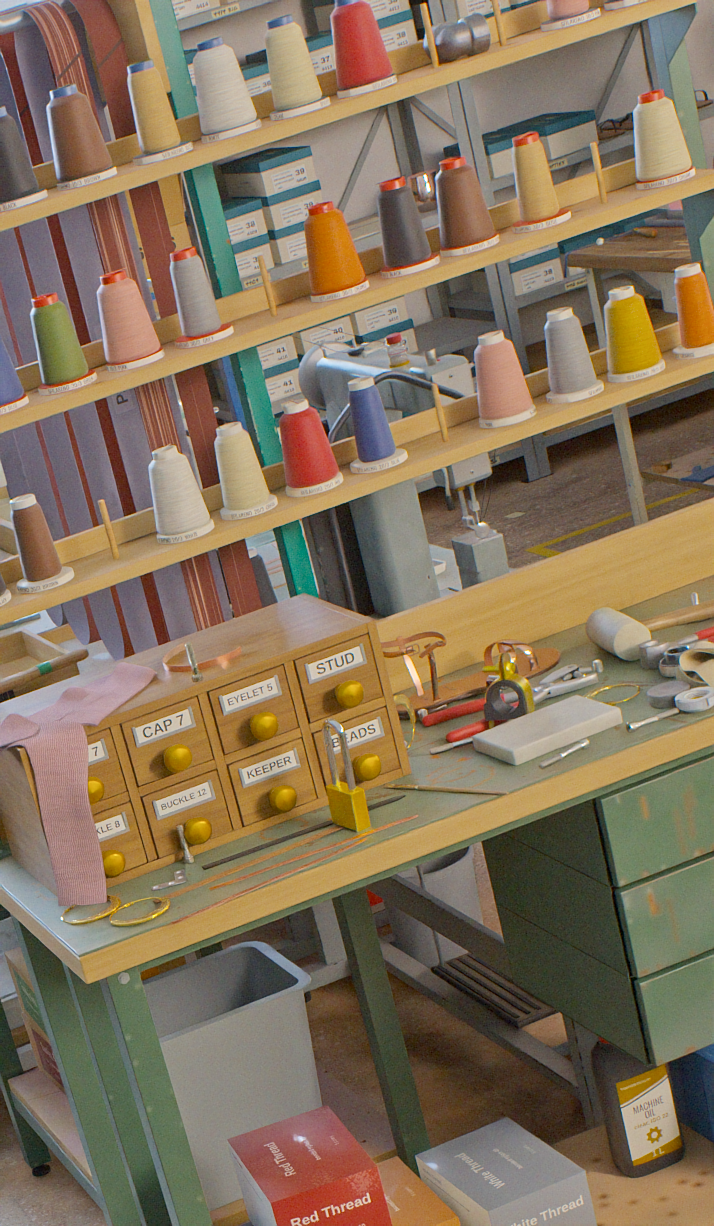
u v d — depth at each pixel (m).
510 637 3.403
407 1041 4.511
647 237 6.288
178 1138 2.983
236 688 2.980
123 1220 3.452
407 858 2.920
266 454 3.286
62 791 2.941
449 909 4.066
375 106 3.000
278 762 3.022
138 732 2.962
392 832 2.915
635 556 3.418
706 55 8.151
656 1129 3.465
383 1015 3.604
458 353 8.165
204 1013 3.807
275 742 3.016
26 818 3.034
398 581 4.140
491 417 3.202
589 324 8.186
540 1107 4.143
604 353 3.303
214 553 3.484
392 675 3.373
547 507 7.591
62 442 3.721
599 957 3.173
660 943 3.088
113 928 2.888
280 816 3.048
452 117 7.983
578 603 3.416
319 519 4.193
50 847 2.975
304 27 7.769
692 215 3.263
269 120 3.049
